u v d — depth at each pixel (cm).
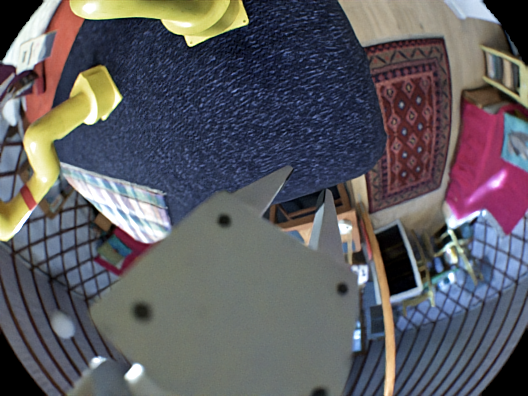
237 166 45.8
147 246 196.1
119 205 65.7
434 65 44.2
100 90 23.0
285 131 37.2
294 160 42.9
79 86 18.6
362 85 27.9
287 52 24.2
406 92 65.5
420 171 104.3
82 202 170.8
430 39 32.6
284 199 56.0
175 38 21.3
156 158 45.2
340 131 35.3
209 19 15.1
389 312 71.5
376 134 36.2
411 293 99.4
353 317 5.6
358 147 37.8
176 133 38.9
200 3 10.7
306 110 32.9
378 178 117.2
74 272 138.7
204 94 31.5
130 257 209.8
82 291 143.4
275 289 5.7
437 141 81.0
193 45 22.8
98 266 194.6
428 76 51.7
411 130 82.4
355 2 35.6
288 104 32.4
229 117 35.6
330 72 26.0
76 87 18.4
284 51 24.1
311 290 6.2
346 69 25.3
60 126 15.7
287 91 30.3
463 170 70.4
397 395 59.5
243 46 23.8
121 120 35.0
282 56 24.9
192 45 22.7
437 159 91.6
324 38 21.1
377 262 98.7
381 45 50.2
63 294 97.0
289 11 17.6
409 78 58.4
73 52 13.5
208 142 40.8
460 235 117.0
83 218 174.5
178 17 11.4
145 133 38.7
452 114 61.2
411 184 115.9
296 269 6.7
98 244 204.8
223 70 27.6
